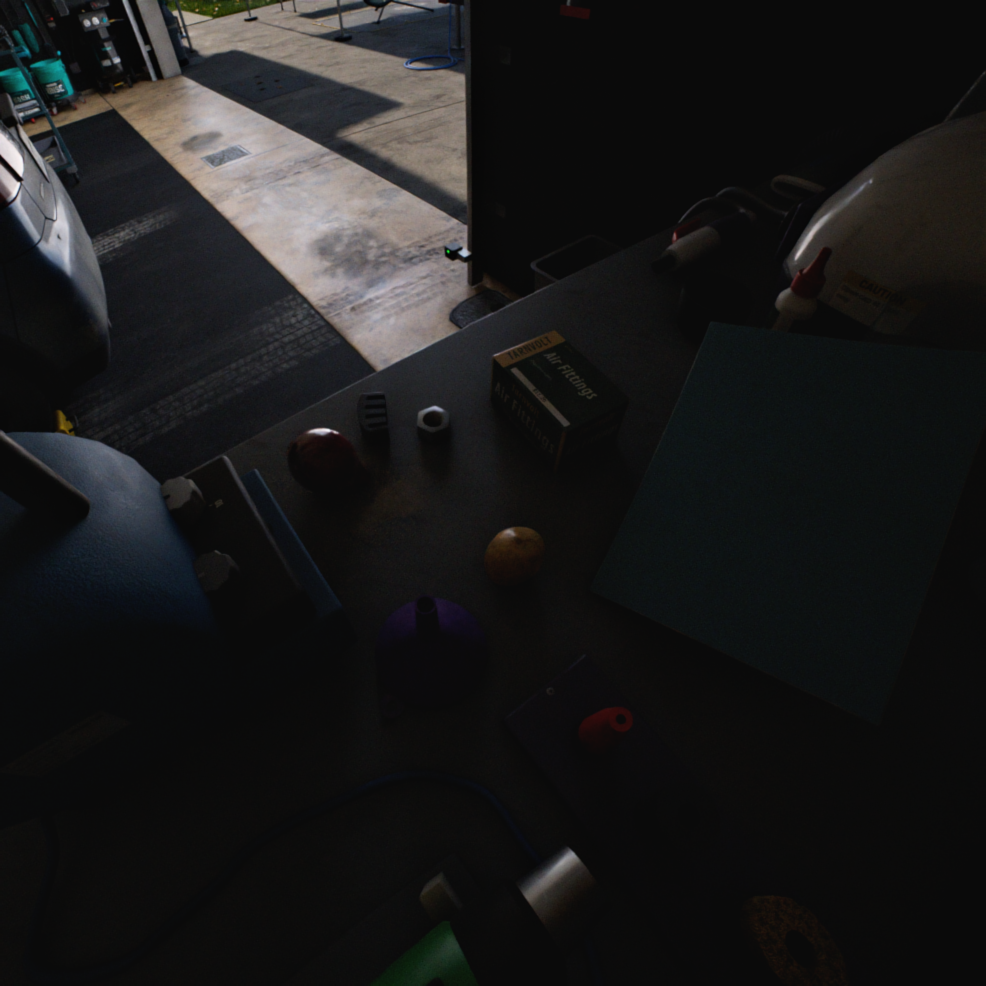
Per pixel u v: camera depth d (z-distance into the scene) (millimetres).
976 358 314
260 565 317
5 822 267
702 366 431
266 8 7780
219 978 273
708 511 375
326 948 274
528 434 493
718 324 439
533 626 394
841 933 262
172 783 343
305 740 357
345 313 2113
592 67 1260
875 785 299
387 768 341
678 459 407
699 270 653
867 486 317
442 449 507
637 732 327
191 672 271
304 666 362
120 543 251
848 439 337
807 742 317
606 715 273
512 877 292
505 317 620
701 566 360
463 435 516
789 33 887
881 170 428
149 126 4152
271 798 333
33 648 194
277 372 1929
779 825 291
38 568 212
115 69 5011
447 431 507
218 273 2410
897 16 777
